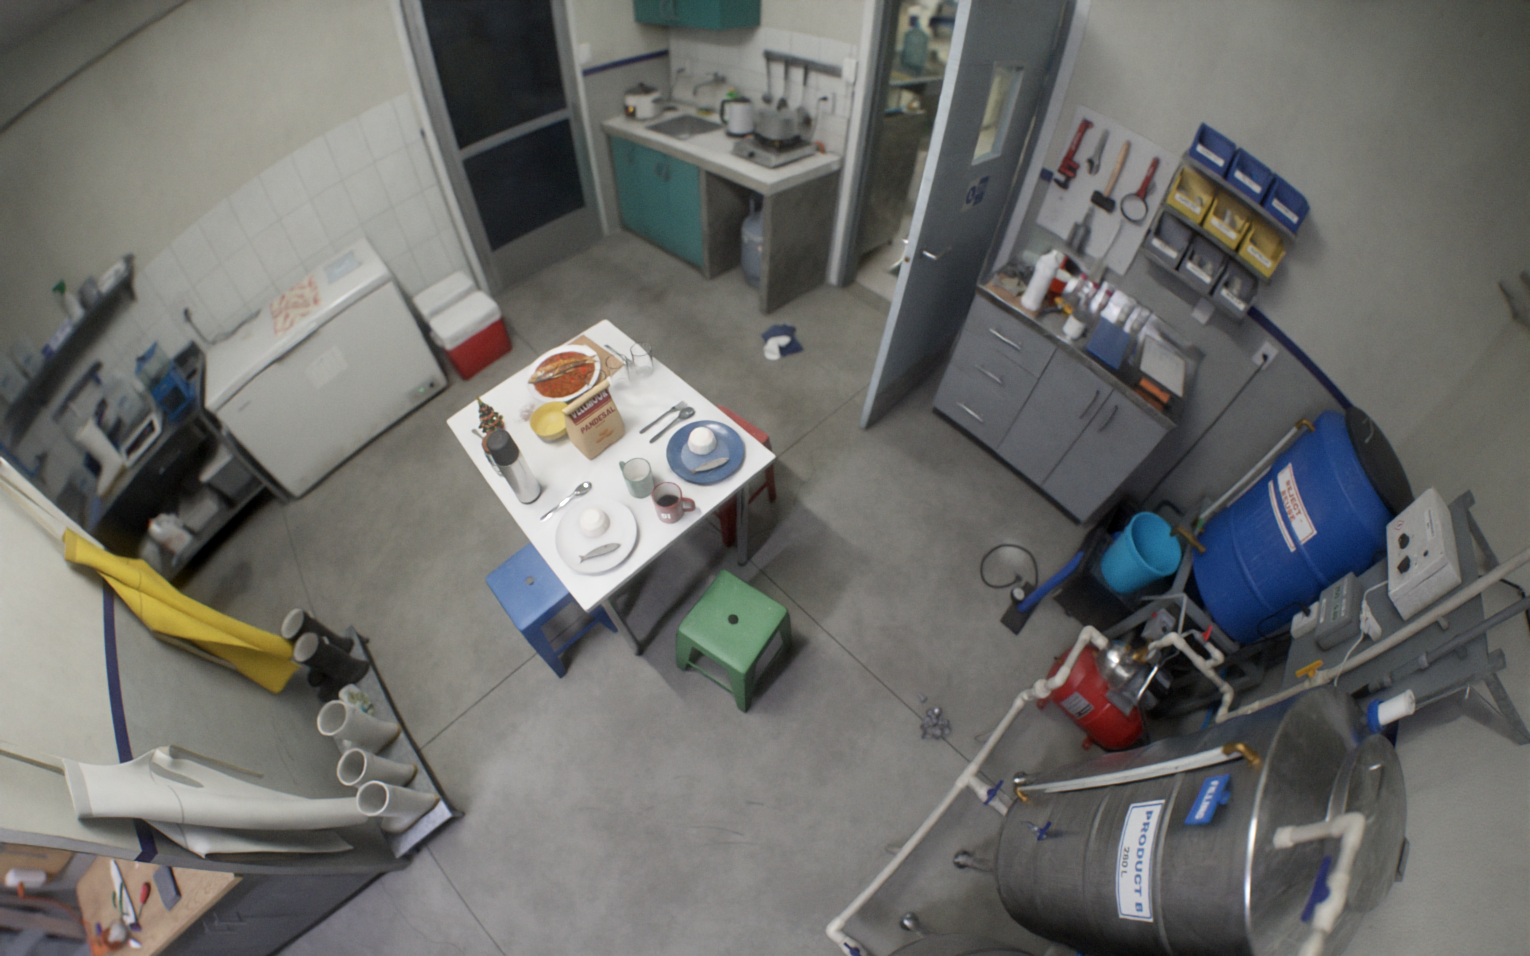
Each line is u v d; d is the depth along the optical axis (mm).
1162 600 1530
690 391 1681
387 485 2356
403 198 2281
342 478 2377
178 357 1663
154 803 473
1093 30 1180
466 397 2668
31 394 840
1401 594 526
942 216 1659
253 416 1807
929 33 4111
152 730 661
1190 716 1716
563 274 3265
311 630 1519
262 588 2012
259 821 777
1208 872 505
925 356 2531
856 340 2911
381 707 1651
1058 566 2167
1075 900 848
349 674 1620
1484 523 409
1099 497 2020
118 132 709
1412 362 797
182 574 2002
